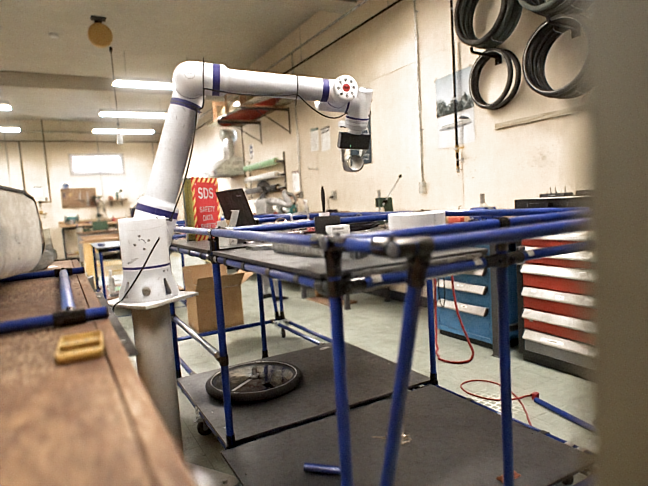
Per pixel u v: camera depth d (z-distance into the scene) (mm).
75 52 6504
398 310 4420
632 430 133
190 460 2005
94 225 9511
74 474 448
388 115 4678
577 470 1506
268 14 5629
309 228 2655
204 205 2369
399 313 4303
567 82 3056
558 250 1338
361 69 4995
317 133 5936
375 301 4868
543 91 2961
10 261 1359
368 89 1972
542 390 2475
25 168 10696
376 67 4770
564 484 1673
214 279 1740
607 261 135
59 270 1959
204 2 5191
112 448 493
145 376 1651
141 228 1593
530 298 2812
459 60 3821
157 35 6072
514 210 1788
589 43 133
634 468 134
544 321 2698
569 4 2796
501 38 3344
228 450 1765
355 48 5052
